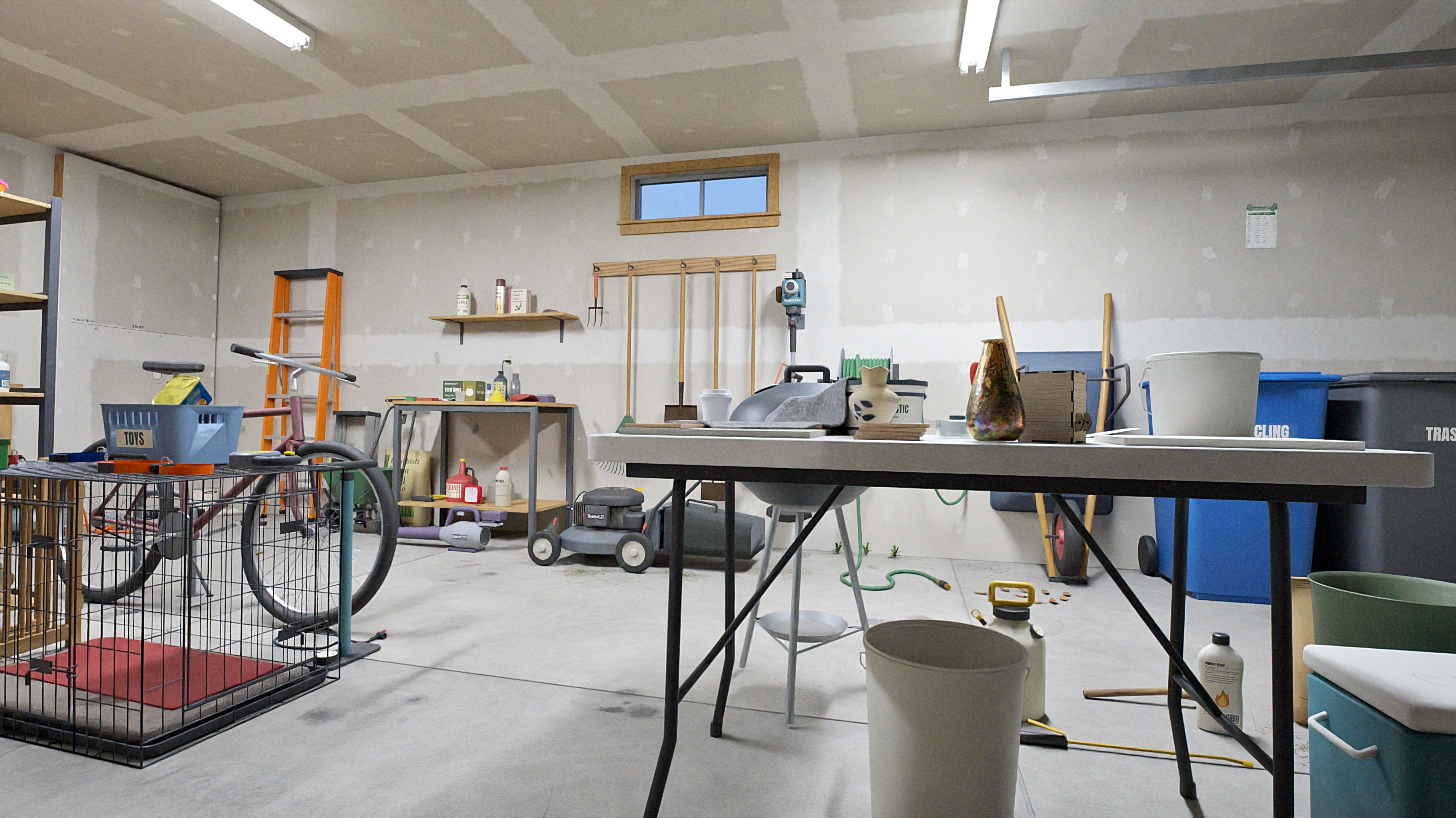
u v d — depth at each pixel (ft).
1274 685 3.247
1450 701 3.387
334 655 6.765
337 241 16.429
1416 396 9.022
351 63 10.662
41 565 6.795
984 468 3.303
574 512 12.303
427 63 10.656
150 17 9.379
